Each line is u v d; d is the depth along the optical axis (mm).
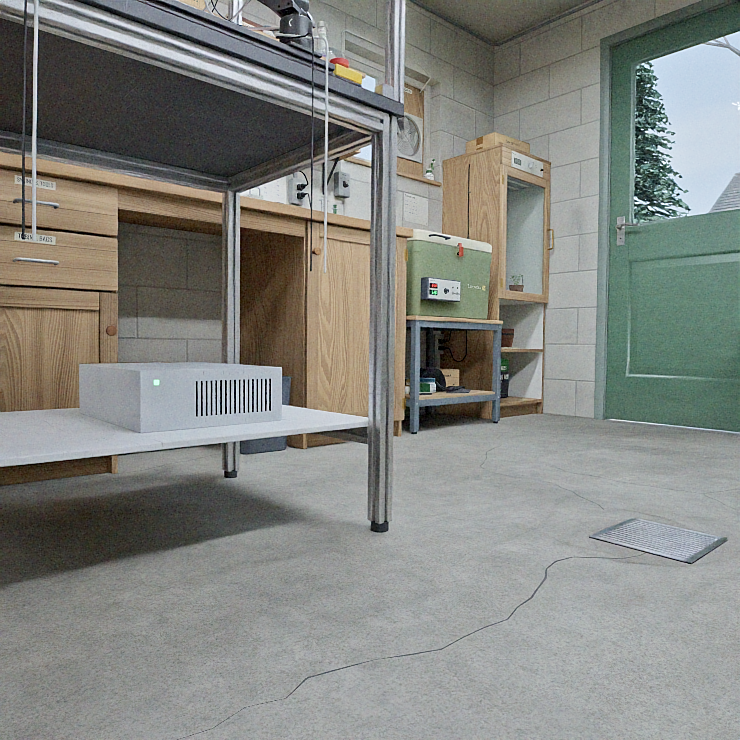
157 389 1033
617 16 3020
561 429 2761
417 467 1871
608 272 3104
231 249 1662
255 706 620
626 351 3041
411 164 3313
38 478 1615
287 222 2087
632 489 1597
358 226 2255
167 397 1046
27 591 895
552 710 616
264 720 596
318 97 1070
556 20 3277
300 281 2161
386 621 820
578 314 3240
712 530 1235
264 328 2359
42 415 1246
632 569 1017
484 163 3120
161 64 891
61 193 1580
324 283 2187
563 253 3301
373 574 991
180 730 577
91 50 921
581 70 3185
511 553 1097
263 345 2367
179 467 1827
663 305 2895
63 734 564
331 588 931
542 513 1363
